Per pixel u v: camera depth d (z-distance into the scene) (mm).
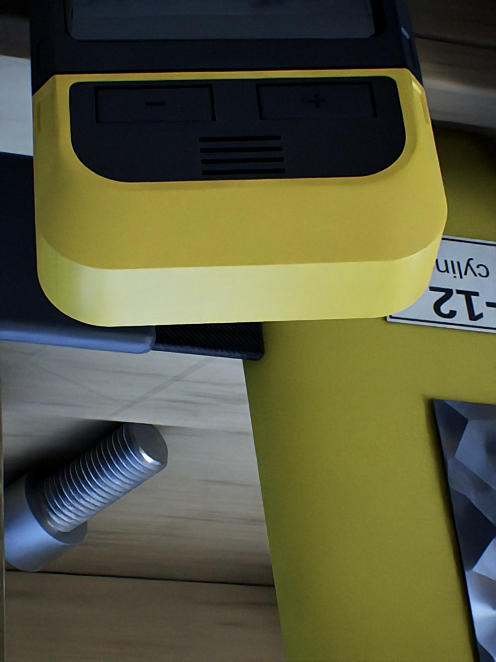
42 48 314
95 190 293
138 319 303
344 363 403
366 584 371
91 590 677
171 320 304
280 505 381
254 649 684
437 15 433
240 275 295
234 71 311
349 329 409
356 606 368
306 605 367
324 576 371
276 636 690
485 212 444
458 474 392
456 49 428
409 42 322
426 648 366
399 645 365
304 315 306
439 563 378
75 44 311
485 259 433
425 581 375
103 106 303
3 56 421
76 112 302
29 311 377
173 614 682
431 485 390
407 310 416
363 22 319
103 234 291
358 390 400
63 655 658
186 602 687
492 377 413
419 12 431
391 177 298
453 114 428
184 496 640
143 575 688
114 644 667
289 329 406
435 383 407
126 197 292
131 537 662
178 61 310
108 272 291
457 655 366
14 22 390
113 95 305
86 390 543
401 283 302
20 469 614
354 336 408
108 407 553
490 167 454
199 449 614
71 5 316
